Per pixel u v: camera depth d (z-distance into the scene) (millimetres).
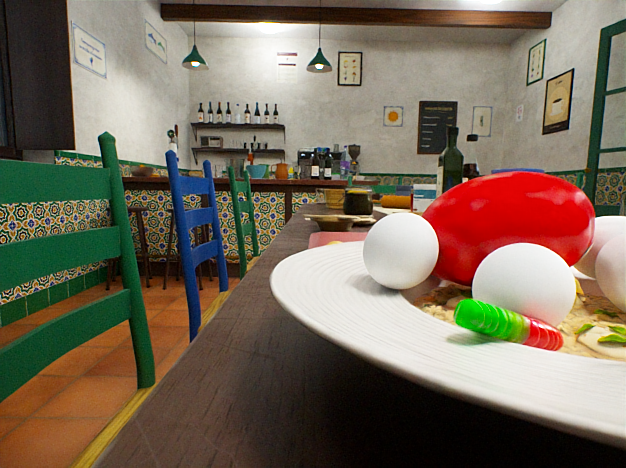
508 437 143
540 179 219
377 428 147
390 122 5412
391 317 172
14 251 472
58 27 2398
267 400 165
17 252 477
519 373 118
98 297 2795
